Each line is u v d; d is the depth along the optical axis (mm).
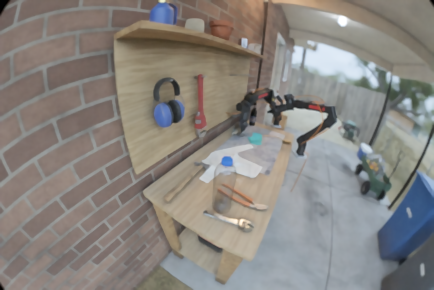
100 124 394
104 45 299
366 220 1315
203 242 1004
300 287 823
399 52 932
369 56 1911
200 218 553
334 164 2477
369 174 1715
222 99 1028
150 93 514
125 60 371
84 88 304
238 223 530
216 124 1075
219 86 934
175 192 628
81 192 373
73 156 329
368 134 3080
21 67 94
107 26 272
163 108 511
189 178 713
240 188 710
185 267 1003
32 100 163
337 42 2241
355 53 2106
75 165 341
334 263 949
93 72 309
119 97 408
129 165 555
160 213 700
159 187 667
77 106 303
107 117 410
